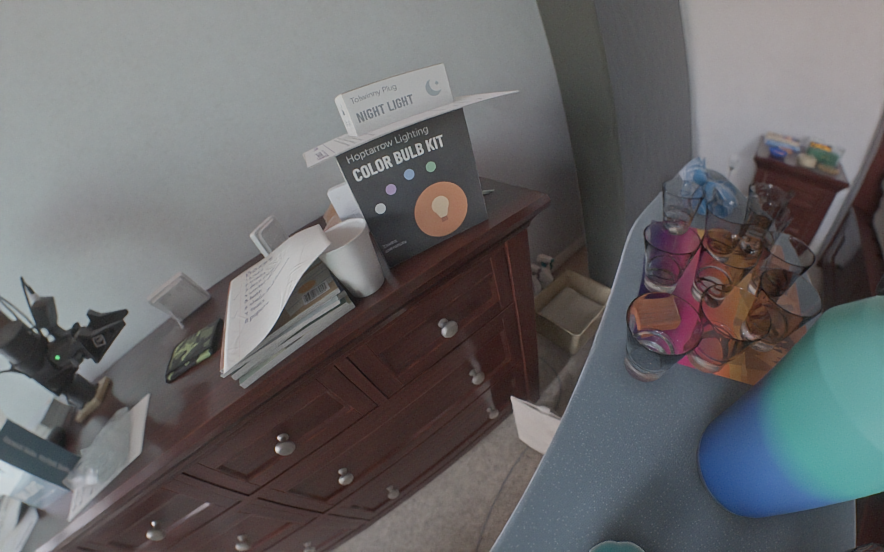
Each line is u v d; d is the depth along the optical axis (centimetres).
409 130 31.8
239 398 27.7
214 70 39.5
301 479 44.8
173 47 31.9
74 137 25.6
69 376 28.3
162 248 46.8
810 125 82.7
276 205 61.7
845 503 10.8
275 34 43.3
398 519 79.8
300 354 31.4
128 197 37.9
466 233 43.0
